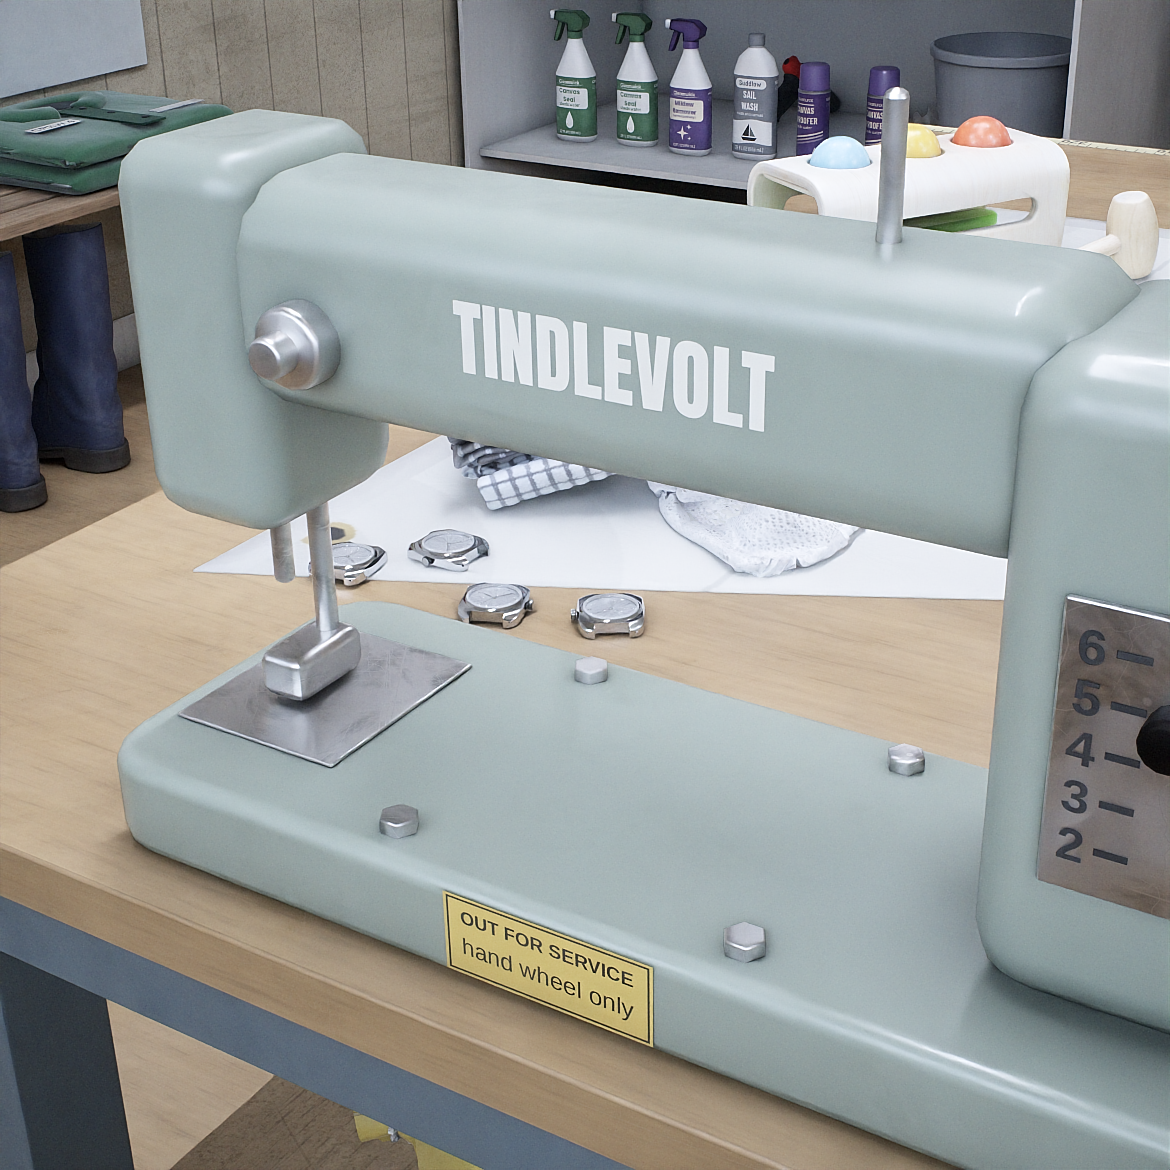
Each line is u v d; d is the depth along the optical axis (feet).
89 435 9.117
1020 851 1.916
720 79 14.242
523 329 2.051
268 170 2.245
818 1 13.575
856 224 1.985
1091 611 1.754
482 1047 2.194
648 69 12.654
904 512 1.890
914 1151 2.018
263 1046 2.664
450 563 3.346
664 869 2.250
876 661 3.024
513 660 2.740
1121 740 1.789
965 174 4.764
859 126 13.328
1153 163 6.047
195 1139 4.950
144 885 2.497
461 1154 2.512
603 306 1.986
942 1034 1.967
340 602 3.258
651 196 2.110
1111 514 1.715
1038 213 4.912
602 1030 2.209
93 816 2.653
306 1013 2.355
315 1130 4.081
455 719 2.587
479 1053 2.200
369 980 2.304
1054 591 1.778
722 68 14.197
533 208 2.077
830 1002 2.018
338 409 2.297
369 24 11.797
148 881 2.505
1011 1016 1.991
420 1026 2.240
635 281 1.961
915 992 2.031
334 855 2.334
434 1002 2.263
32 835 2.611
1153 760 1.731
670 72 14.450
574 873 2.247
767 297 1.886
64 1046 3.345
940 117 11.647
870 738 2.520
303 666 2.585
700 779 2.433
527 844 2.305
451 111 12.734
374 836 2.327
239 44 10.843
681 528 3.471
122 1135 3.542
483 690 2.660
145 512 3.633
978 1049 1.945
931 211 4.735
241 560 3.415
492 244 2.056
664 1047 2.146
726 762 2.470
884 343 1.826
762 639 3.101
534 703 2.623
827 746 2.502
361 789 2.427
